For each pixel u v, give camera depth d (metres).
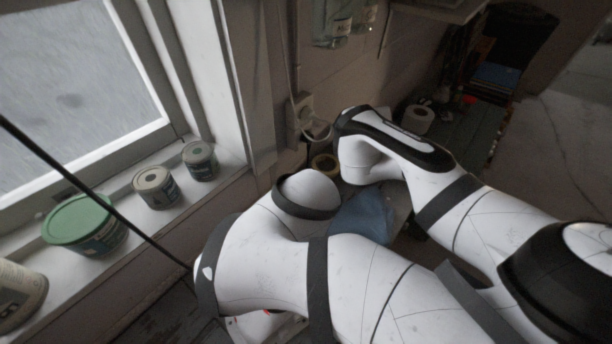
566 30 2.310
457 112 1.543
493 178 1.892
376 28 0.842
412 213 1.398
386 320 0.202
